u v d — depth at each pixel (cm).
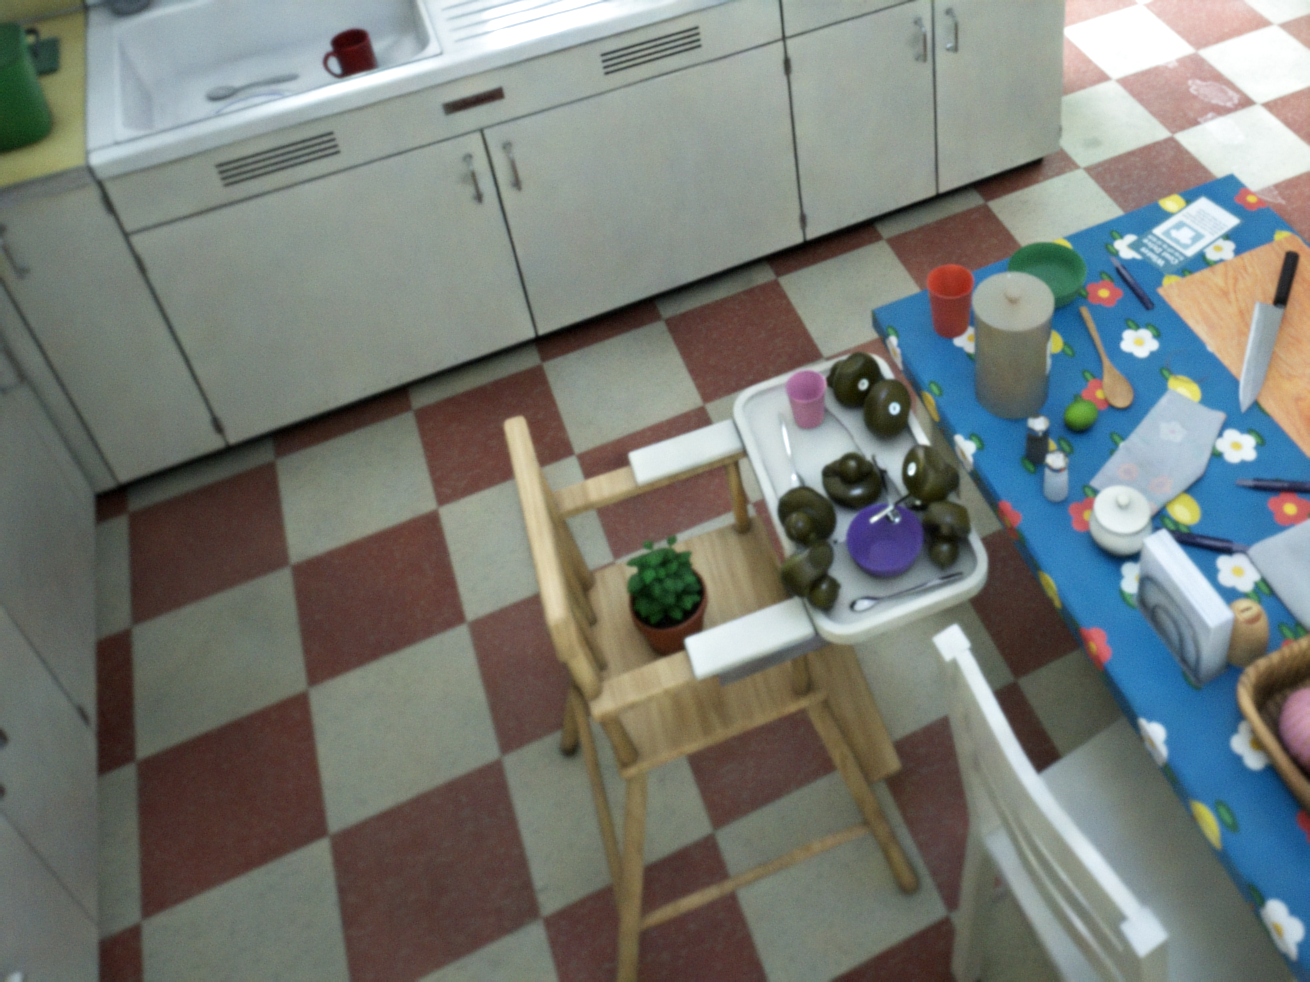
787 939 226.2
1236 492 203.0
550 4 291.1
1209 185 258.7
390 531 293.1
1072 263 238.2
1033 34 345.1
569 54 287.4
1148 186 375.2
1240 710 176.1
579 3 291.0
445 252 299.3
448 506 297.8
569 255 315.1
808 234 346.0
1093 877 144.0
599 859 237.4
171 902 234.1
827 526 196.0
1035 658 264.8
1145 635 185.0
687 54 300.9
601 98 296.7
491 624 274.5
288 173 272.6
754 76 312.3
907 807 242.8
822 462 210.1
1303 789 161.2
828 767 249.1
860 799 216.0
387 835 241.9
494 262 306.6
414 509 297.5
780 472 208.8
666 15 290.8
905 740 252.6
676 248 328.7
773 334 335.5
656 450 213.0
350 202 282.3
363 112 273.0
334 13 309.3
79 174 251.1
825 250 358.9
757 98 316.0
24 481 251.2
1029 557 197.7
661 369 327.6
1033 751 250.2
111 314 271.2
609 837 216.5
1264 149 386.3
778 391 221.5
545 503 188.5
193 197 266.2
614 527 292.1
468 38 281.6
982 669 263.3
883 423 209.4
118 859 240.1
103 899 234.8
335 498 300.5
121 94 270.1
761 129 321.4
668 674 184.6
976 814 190.9
